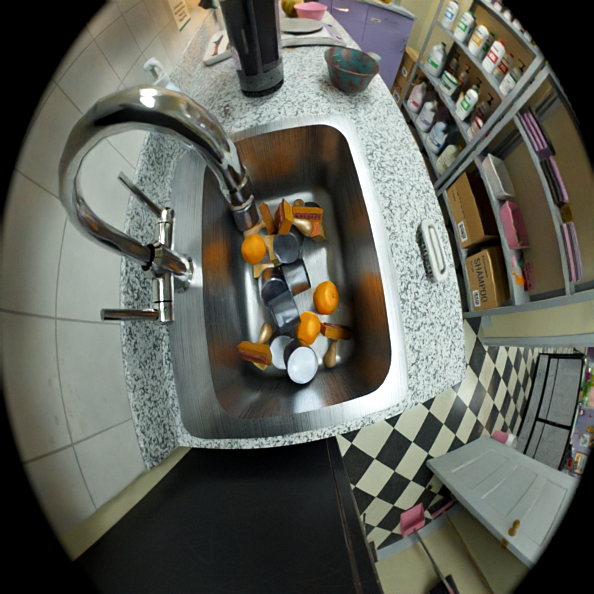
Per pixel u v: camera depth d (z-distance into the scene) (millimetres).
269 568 85
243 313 414
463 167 838
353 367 366
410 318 252
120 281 177
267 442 238
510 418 1062
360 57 255
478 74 460
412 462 1076
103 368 129
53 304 61
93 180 106
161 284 190
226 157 93
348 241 378
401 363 244
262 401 298
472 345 1148
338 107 287
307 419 238
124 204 177
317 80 297
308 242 444
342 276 431
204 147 78
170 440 216
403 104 1229
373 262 275
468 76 541
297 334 384
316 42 304
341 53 257
